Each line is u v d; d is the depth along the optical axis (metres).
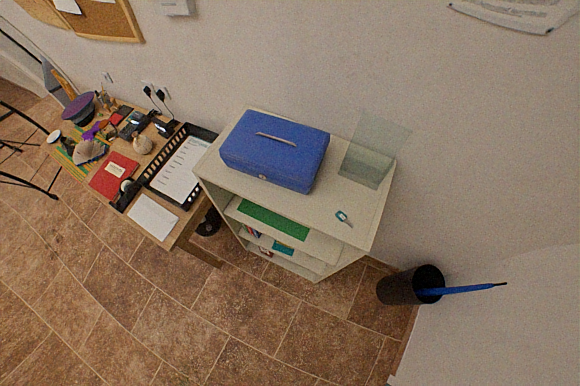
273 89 0.645
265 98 0.692
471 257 0.883
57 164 1.827
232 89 0.719
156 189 0.865
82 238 1.490
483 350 0.640
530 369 0.492
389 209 0.894
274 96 0.668
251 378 1.149
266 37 0.502
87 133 0.985
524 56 0.275
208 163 0.621
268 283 1.427
